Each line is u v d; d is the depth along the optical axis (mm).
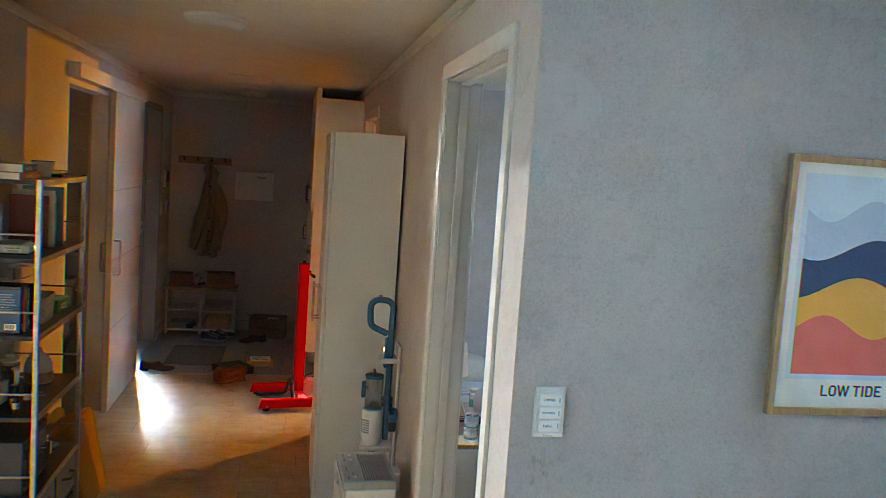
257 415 5637
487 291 5451
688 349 1986
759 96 1949
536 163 1874
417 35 3591
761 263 1995
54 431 3905
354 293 3991
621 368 1961
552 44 1851
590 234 1913
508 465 1938
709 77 1923
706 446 2021
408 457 3429
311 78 5848
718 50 1920
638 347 1963
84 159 6150
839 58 1974
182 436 5122
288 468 4717
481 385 4522
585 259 1918
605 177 1905
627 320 1951
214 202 8103
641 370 1971
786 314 2013
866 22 1977
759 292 2003
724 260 1978
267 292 8374
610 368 1957
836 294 2031
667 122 1917
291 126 8243
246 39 4088
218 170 8167
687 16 1899
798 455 2068
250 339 7798
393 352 3815
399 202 3982
